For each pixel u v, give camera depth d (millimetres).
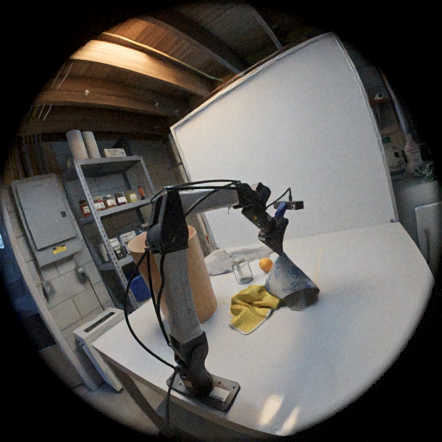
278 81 993
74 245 1524
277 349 472
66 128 1481
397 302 447
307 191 1102
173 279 399
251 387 391
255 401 355
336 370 355
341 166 970
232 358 493
